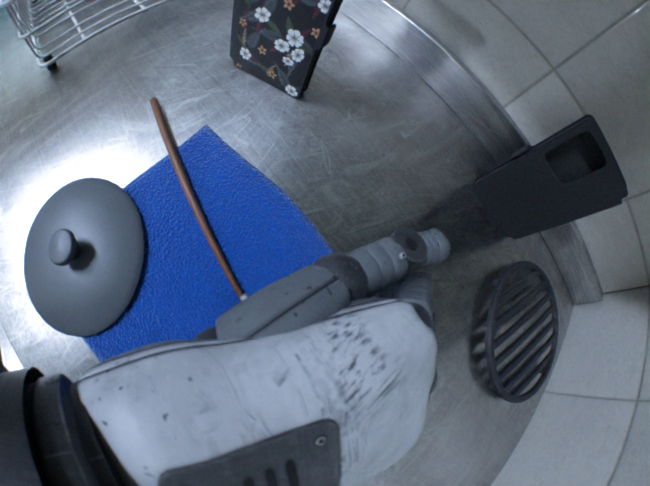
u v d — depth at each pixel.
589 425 0.176
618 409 0.154
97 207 0.156
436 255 0.111
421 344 0.068
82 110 0.168
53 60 0.140
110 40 0.189
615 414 0.153
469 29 0.236
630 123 0.152
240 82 0.227
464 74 0.269
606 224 0.247
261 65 0.217
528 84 0.233
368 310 0.072
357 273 0.086
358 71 0.280
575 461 0.155
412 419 0.068
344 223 0.227
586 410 0.196
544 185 0.212
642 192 0.178
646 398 0.125
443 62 0.277
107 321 0.144
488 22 0.212
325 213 0.223
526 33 0.189
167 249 0.176
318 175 0.229
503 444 0.231
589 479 0.120
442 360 0.228
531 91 0.236
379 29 0.298
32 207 0.138
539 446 0.215
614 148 0.187
